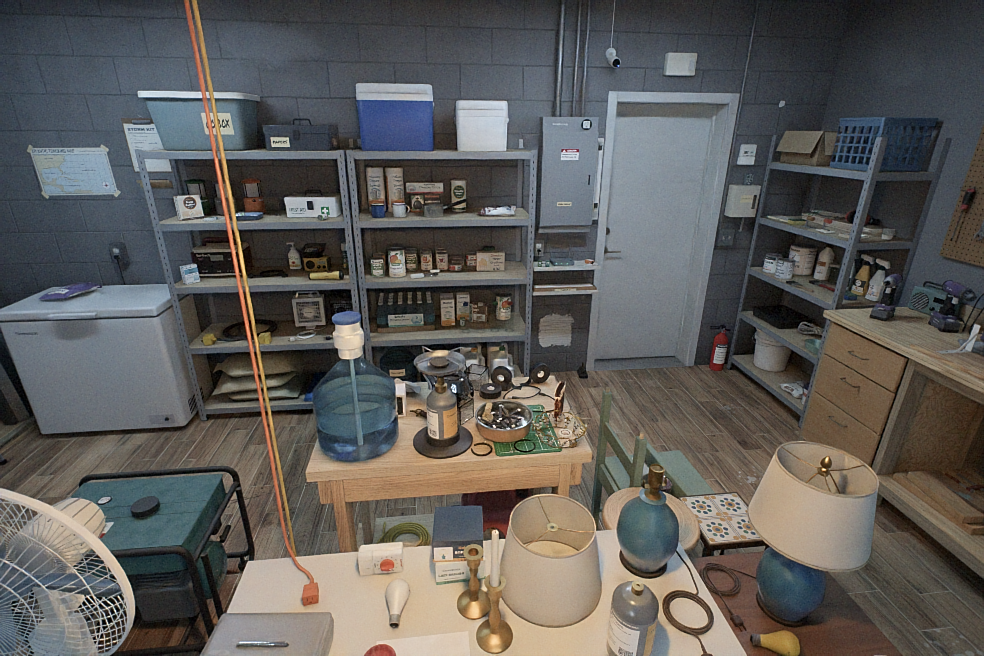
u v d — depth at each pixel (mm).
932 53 2785
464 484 1621
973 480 2537
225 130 2810
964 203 2590
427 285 3204
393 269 3228
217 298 3532
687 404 3613
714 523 1756
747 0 3231
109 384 3071
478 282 3237
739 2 3230
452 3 3044
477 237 3592
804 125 3574
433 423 1613
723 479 2844
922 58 2842
